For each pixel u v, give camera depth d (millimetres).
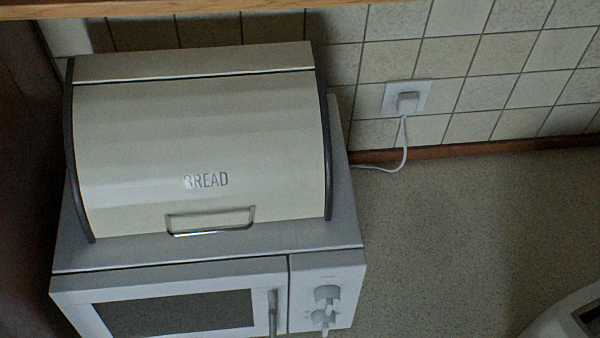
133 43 948
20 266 785
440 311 1083
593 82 1142
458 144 1258
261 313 950
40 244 861
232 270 838
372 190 1230
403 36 993
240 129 803
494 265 1138
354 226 880
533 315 1083
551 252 1156
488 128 1225
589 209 1213
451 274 1125
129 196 808
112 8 660
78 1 653
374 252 1148
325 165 820
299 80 828
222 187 817
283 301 920
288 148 810
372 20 957
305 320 995
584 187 1243
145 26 923
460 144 1258
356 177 1248
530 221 1195
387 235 1170
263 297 900
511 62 1072
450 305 1090
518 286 1115
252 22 936
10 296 748
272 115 808
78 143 786
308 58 846
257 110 808
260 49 854
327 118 809
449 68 1068
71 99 800
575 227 1189
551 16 993
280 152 809
